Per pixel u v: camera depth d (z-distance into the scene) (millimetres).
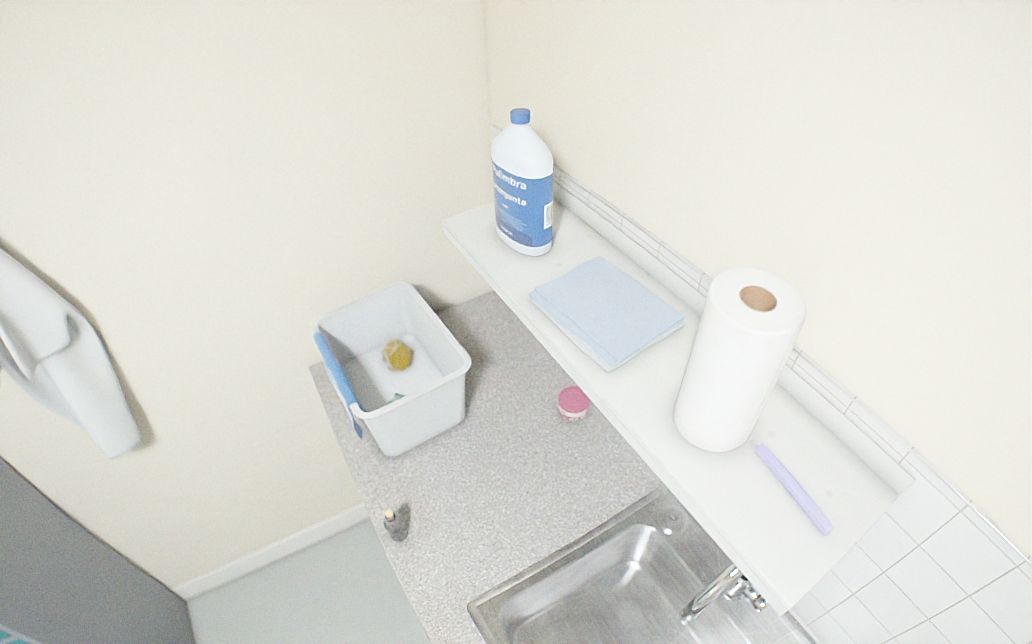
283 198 1091
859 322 579
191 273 1066
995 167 370
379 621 1706
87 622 1046
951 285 453
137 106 804
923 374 517
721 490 612
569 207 1065
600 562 1076
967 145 386
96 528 1299
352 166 1136
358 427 1123
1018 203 361
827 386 650
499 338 1442
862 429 616
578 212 1042
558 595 1065
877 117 459
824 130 523
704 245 782
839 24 449
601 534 1029
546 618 1060
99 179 836
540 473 1141
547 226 921
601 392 731
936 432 520
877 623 679
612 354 757
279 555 1852
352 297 1358
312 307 1307
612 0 722
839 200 543
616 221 949
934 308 480
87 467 1172
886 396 575
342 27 932
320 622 1693
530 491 1109
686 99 689
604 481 1120
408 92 1096
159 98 820
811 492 600
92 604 1110
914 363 524
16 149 707
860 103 470
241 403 1357
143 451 1255
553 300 843
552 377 1338
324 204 1155
